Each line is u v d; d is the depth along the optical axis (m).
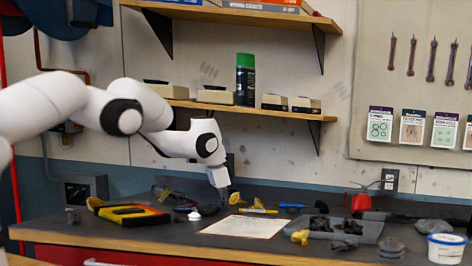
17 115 0.957
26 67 1.934
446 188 2.020
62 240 1.344
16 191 1.677
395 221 1.836
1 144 0.882
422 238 1.640
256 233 1.483
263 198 2.053
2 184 2.089
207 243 1.347
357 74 1.868
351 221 1.644
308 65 1.889
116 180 2.063
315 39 1.716
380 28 1.813
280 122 1.962
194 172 2.038
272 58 1.886
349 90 1.912
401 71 1.858
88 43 1.896
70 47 1.904
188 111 1.964
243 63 1.670
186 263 1.359
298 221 1.664
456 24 1.798
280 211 1.854
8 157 0.901
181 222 1.539
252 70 1.692
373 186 2.030
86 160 2.045
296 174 2.027
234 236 1.433
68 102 1.038
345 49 1.865
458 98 1.880
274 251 1.331
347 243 1.427
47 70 1.880
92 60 1.916
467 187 2.015
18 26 1.710
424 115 1.875
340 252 1.381
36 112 0.983
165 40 1.830
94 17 1.786
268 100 1.731
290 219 1.723
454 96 1.879
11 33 1.685
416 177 2.009
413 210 2.043
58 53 1.913
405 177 2.012
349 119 1.947
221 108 1.693
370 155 1.964
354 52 1.867
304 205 2.016
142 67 1.917
